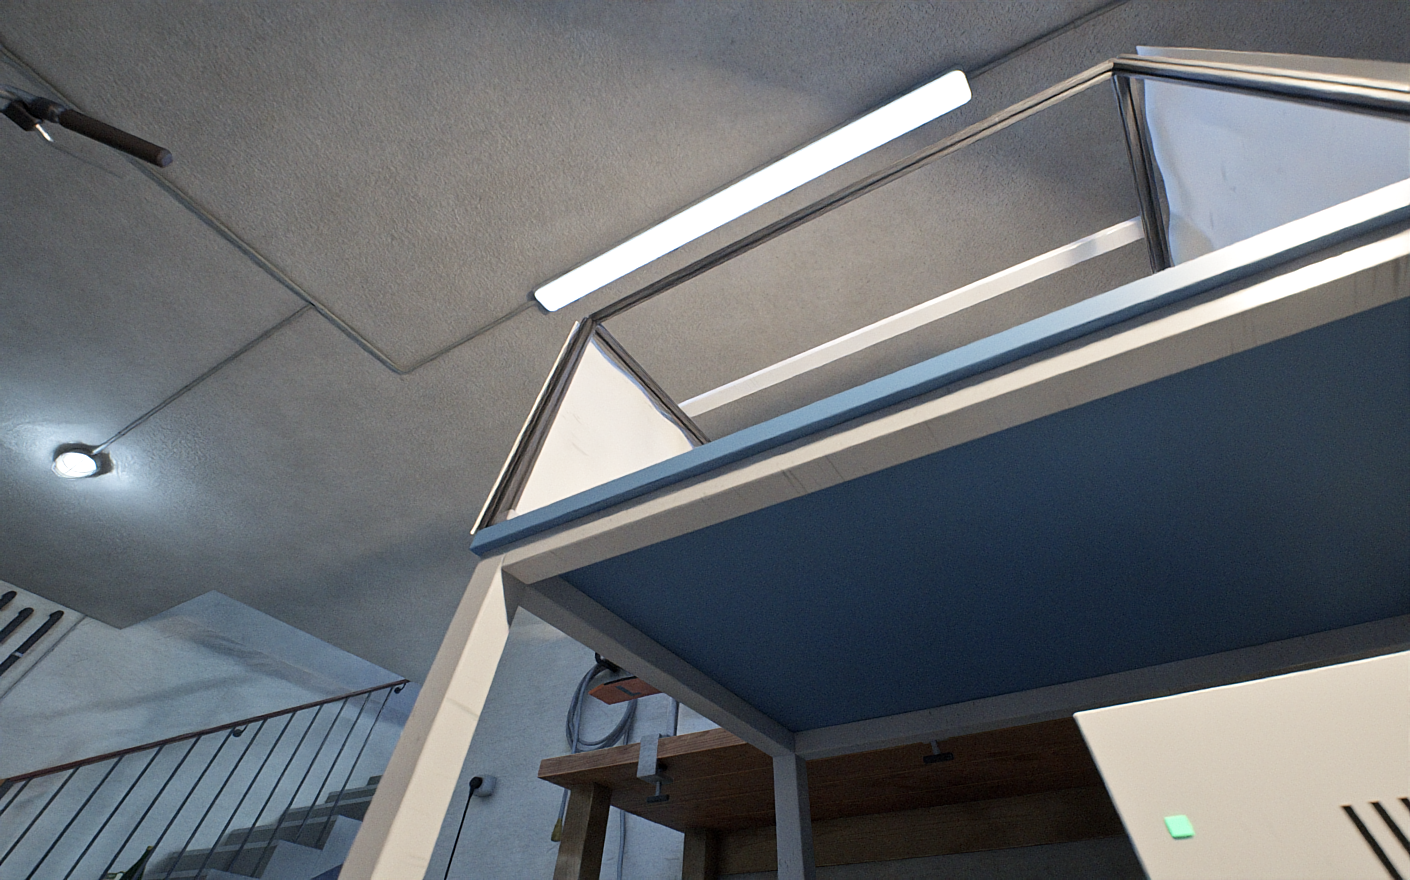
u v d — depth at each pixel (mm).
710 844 1418
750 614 666
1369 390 428
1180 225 872
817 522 550
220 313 1915
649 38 1364
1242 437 464
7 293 1869
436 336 1964
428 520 2649
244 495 2560
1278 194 639
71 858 2874
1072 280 1767
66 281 1837
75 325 1955
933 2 1299
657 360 2013
